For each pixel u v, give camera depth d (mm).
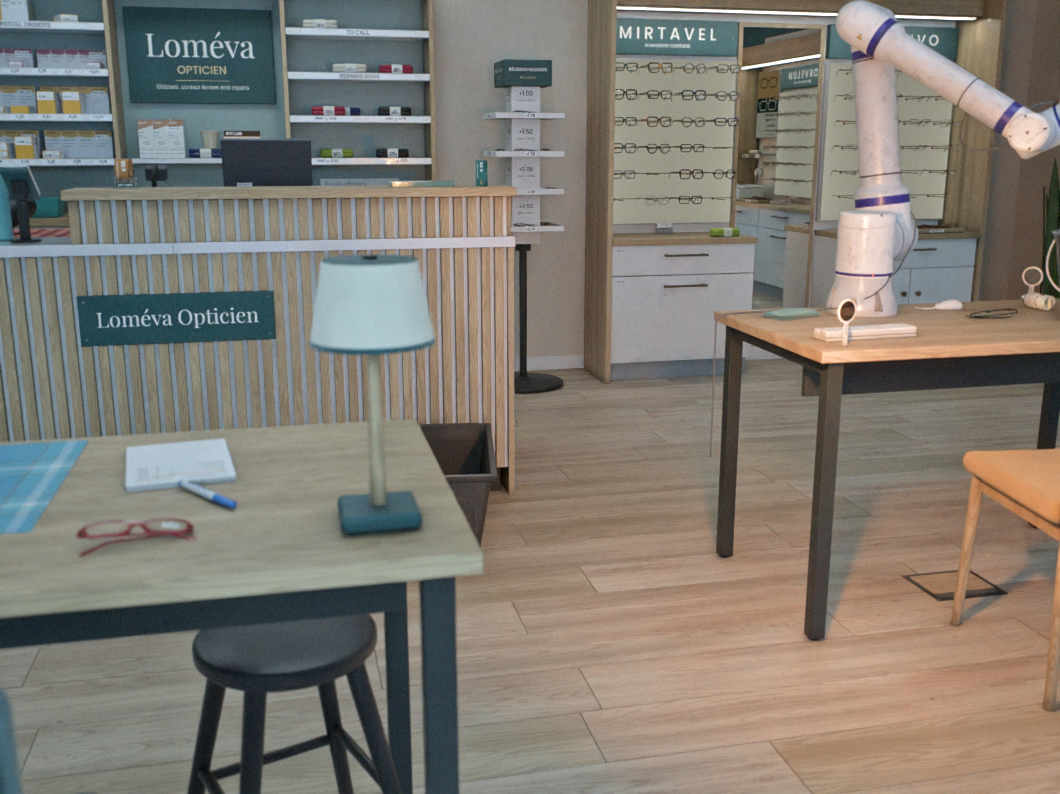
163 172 3590
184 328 3396
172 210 3313
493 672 2511
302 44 5228
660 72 5623
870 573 3094
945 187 6162
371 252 3491
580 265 5830
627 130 5654
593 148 5546
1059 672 2326
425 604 1267
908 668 2532
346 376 3580
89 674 2500
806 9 5524
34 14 4932
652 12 5592
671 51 5617
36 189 3372
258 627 1736
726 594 2948
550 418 4857
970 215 5958
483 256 3572
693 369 5753
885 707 2355
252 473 1546
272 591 1198
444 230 3522
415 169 5491
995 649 2628
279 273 3431
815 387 2714
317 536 1297
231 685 1584
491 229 3580
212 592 1183
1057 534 2316
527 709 2346
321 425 1813
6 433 3350
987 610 2848
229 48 5129
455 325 3611
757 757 2162
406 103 5406
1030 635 2703
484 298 3606
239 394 3490
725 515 3173
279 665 1605
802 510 3630
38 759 2153
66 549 1255
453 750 1320
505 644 2652
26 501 1422
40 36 4958
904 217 3099
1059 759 2156
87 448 1674
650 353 5616
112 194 3233
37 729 2265
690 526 3476
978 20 5802
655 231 5871
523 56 5504
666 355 5640
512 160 5193
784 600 2910
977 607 2866
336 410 3576
